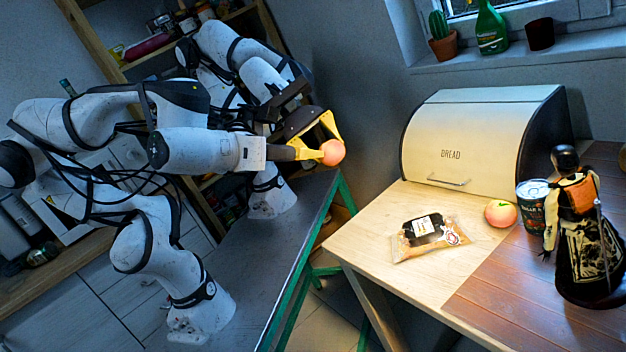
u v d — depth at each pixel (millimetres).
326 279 2138
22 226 1692
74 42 1787
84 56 1816
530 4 1059
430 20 1239
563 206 596
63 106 776
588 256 618
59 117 771
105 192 957
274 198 1501
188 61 1205
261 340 993
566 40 1006
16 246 1662
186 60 1262
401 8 1345
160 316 1654
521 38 1142
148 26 1853
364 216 1155
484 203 977
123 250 895
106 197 951
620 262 639
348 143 2050
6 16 1650
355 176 2204
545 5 1020
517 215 862
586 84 958
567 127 970
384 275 913
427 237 922
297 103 969
